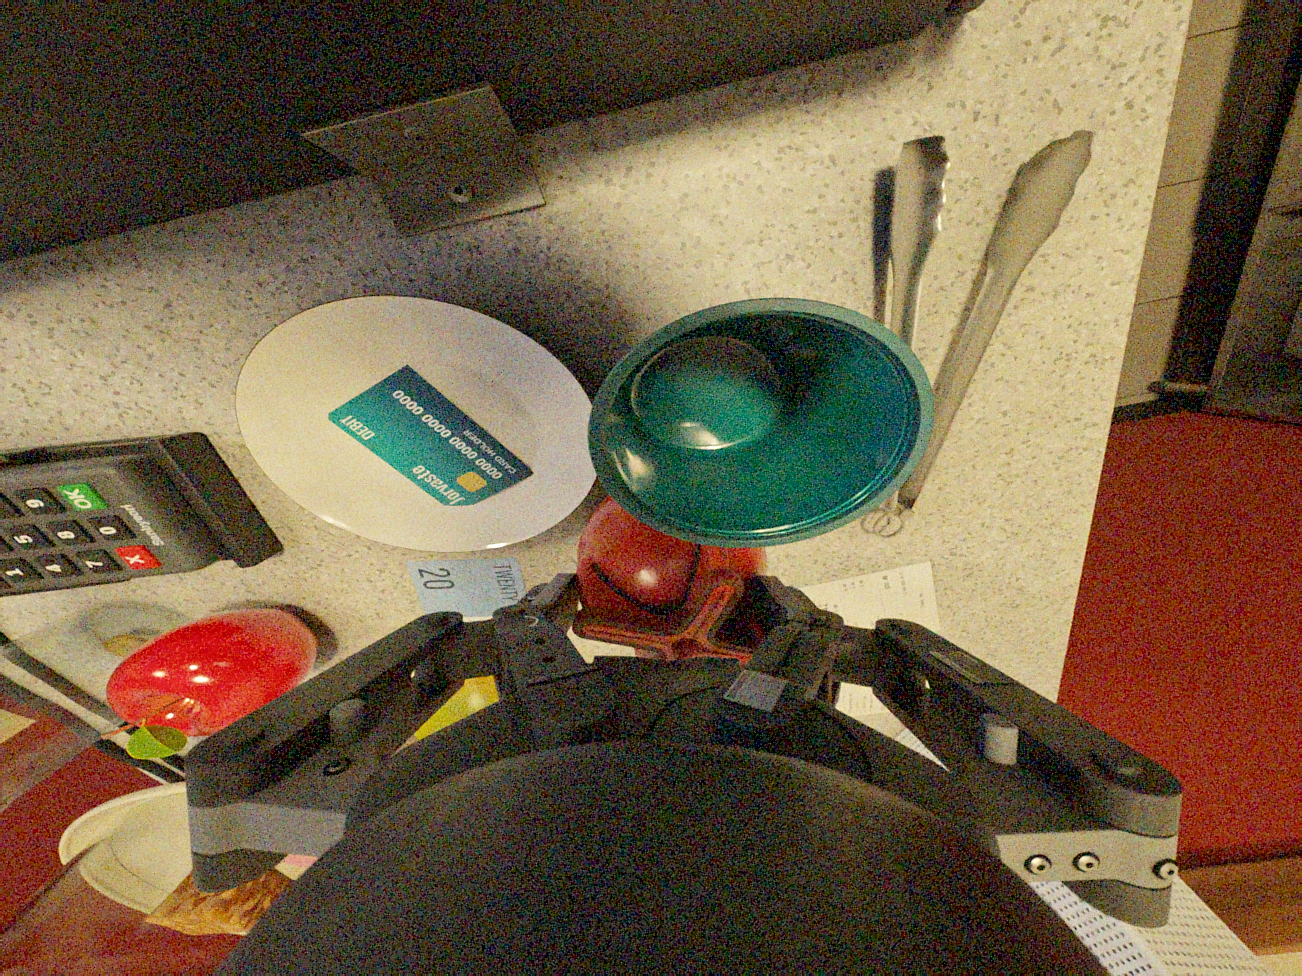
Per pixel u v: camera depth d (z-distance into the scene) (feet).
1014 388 0.704
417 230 0.567
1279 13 2.587
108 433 0.697
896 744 0.215
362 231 0.573
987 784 0.210
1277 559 1.806
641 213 0.573
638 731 0.224
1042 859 0.183
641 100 0.503
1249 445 2.733
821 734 0.222
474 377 0.645
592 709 0.207
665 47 0.418
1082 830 0.184
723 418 0.680
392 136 0.460
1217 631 1.546
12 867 1.605
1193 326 3.458
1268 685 1.336
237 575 0.841
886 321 0.647
